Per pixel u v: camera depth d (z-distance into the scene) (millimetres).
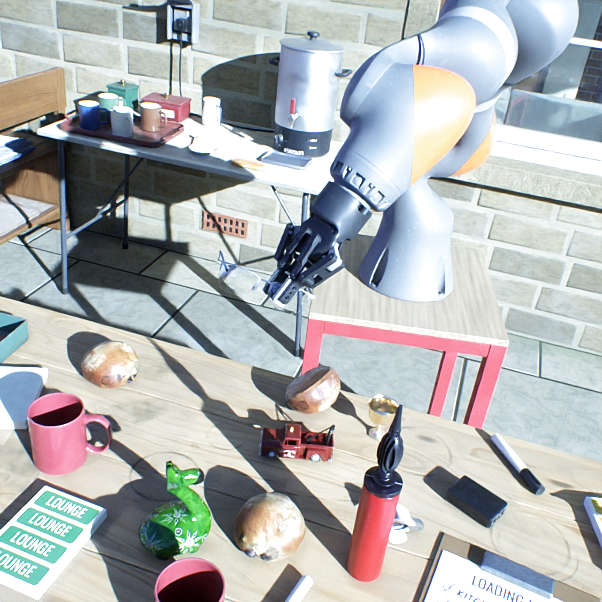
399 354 2782
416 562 957
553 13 1056
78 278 3028
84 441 1032
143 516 974
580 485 1129
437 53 934
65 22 2951
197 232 3263
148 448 1093
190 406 1195
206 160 2418
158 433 1126
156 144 2463
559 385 2716
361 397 1269
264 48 2749
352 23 2603
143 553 920
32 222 3142
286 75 2432
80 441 1019
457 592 914
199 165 2379
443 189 2803
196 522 915
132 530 951
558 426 2488
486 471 1133
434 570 943
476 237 2859
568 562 986
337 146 2732
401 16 2541
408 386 2598
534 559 984
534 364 2827
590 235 2713
